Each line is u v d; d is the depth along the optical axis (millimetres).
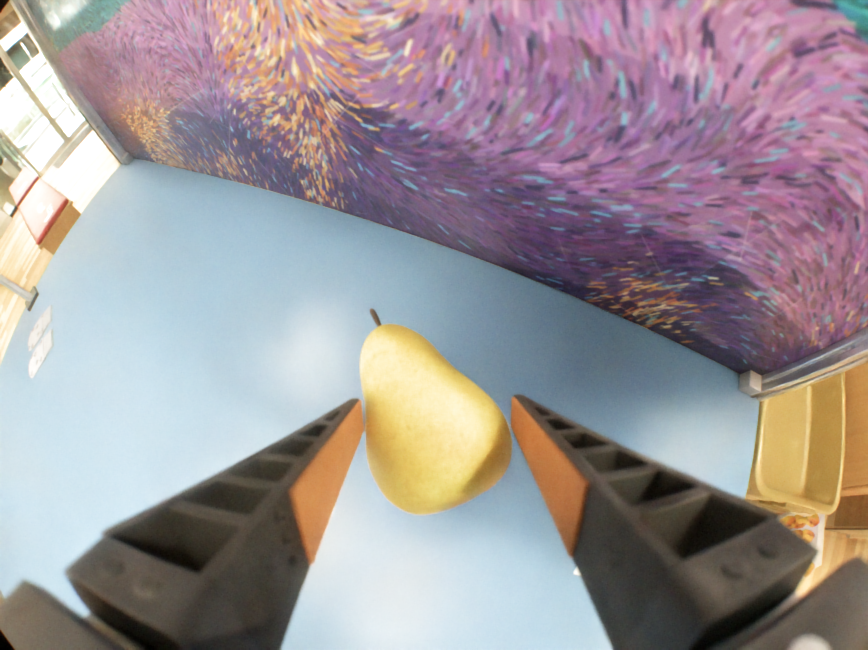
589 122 220
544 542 319
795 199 161
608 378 395
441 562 313
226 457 353
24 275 1487
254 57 263
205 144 460
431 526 330
